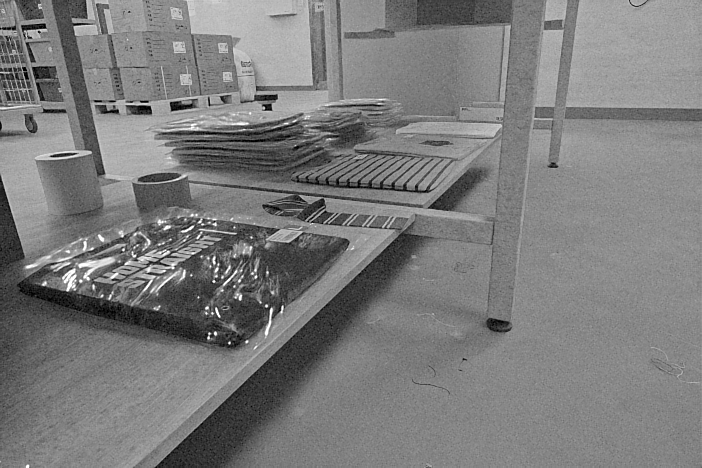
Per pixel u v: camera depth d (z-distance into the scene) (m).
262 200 0.883
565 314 0.844
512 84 0.662
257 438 0.588
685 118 3.074
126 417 0.347
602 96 3.240
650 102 3.131
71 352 0.428
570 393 0.648
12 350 0.434
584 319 0.826
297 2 7.145
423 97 3.117
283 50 7.514
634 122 3.083
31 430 0.337
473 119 1.804
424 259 1.093
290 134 1.210
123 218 0.804
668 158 2.030
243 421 0.616
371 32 2.150
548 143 2.457
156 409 0.354
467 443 0.570
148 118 4.254
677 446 0.556
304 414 0.625
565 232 1.230
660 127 2.851
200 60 4.786
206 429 0.605
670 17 2.941
